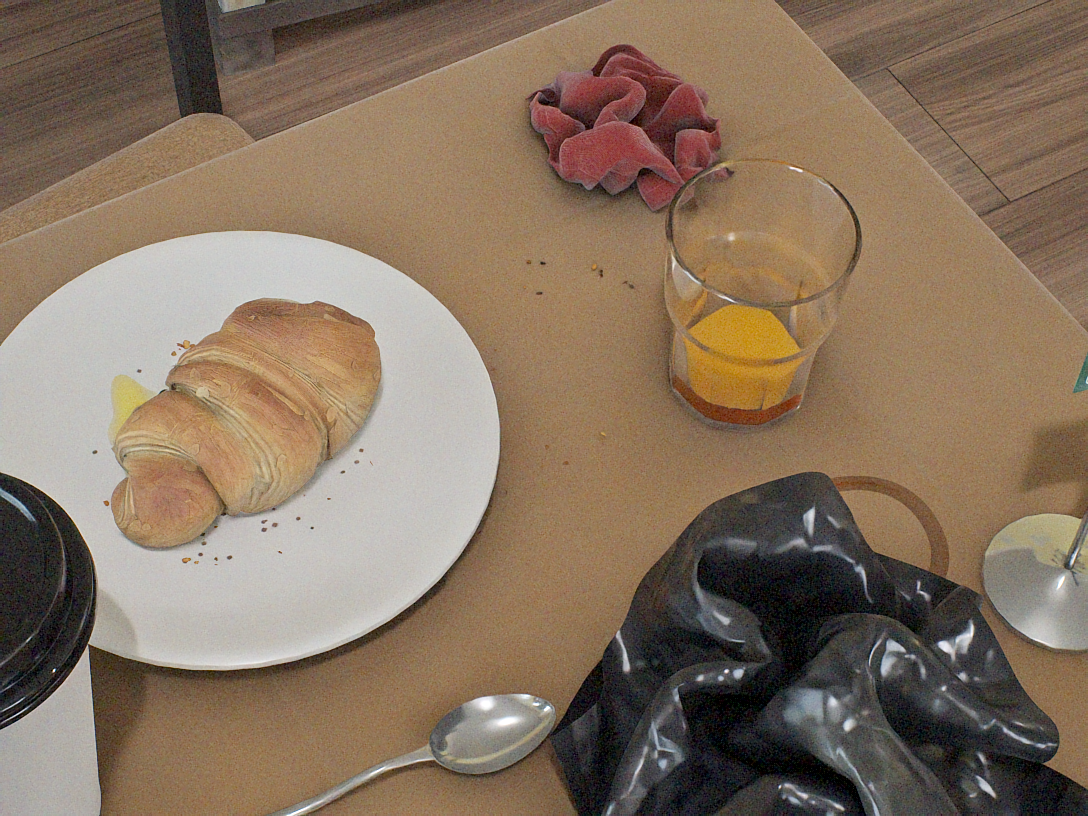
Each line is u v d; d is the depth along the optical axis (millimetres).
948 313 876
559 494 817
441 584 791
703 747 706
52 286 869
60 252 880
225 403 767
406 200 903
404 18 2050
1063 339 870
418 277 878
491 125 930
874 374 856
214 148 1317
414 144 922
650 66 934
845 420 842
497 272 881
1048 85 2026
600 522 810
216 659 744
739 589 745
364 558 782
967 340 868
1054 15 2084
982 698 720
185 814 733
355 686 765
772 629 768
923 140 1978
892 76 2026
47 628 607
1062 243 1909
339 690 763
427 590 767
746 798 678
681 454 830
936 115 1998
